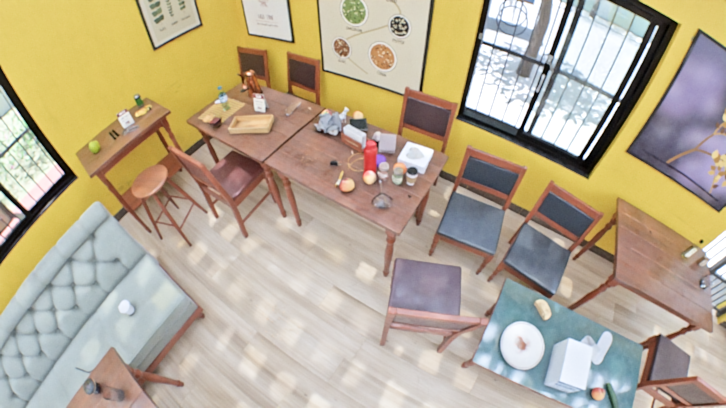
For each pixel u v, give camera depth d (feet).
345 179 5.699
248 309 6.520
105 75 5.731
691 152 3.962
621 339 4.456
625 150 5.097
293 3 7.262
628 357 4.202
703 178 4.013
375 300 6.762
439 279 5.504
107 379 3.168
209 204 7.582
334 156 6.080
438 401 5.336
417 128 7.627
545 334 4.711
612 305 6.386
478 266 7.284
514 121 11.114
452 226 6.550
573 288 6.788
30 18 3.182
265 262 7.299
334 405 5.296
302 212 8.267
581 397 3.897
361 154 6.121
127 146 5.883
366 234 7.860
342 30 7.118
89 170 5.296
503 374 4.331
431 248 7.155
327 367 5.793
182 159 5.931
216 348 5.882
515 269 5.936
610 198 6.058
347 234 7.854
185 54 7.688
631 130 4.743
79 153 5.701
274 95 7.540
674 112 3.820
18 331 3.208
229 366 5.659
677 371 3.785
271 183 6.948
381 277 7.121
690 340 5.321
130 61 6.210
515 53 5.750
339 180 5.641
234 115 7.028
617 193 5.847
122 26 5.479
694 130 3.686
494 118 7.251
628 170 5.315
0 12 2.438
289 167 5.887
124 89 6.442
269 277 7.051
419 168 5.760
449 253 7.523
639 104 4.306
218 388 5.327
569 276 7.011
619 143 5.102
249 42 9.360
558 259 5.989
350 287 6.955
